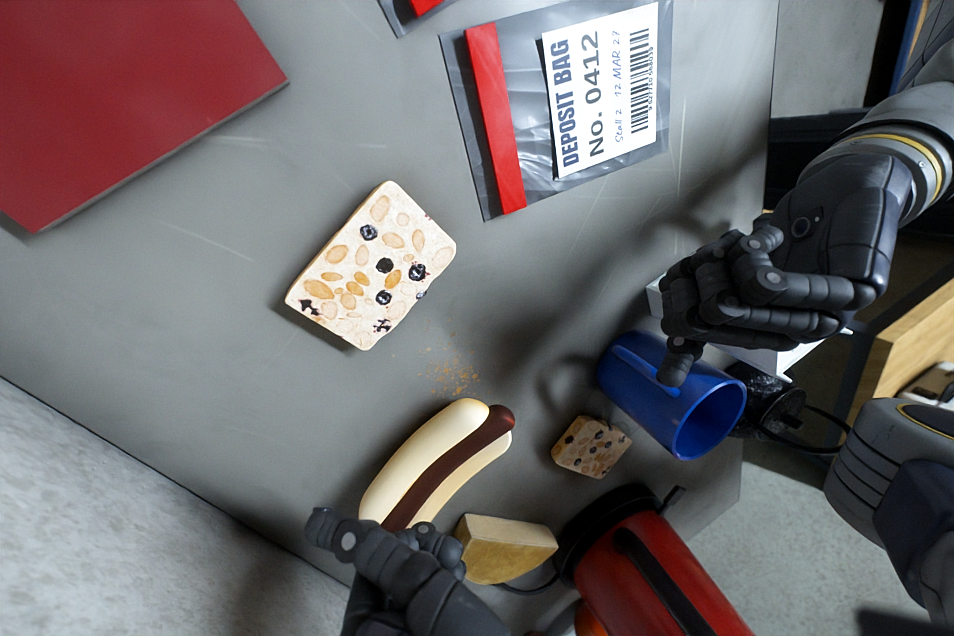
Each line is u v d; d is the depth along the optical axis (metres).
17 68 0.131
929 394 0.805
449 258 0.225
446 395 0.290
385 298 0.221
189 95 0.152
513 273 0.266
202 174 0.173
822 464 1.067
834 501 0.258
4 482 0.159
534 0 0.197
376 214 0.198
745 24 0.254
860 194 0.172
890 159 0.176
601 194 0.267
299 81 0.173
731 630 0.349
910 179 0.174
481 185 0.227
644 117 0.244
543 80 0.209
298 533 0.291
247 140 0.174
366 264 0.207
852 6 1.427
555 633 0.597
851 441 0.255
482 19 0.191
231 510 0.258
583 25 0.204
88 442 0.200
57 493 0.174
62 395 0.189
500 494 0.375
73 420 0.199
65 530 0.169
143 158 0.154
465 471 0.280
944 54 0.200
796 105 1.534
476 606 0.133
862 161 0.182
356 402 0.260
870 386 0.788
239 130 0.172
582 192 0.260
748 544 1.036
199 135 0.161
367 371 0.253
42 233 0.160
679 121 0.267
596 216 0.274
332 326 0.214
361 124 0.190
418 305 0.247
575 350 0.327
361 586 0.153
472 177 0.224
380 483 0.262
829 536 0.984
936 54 0.205
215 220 0.183
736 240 0.183
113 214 0.167
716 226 0.331
